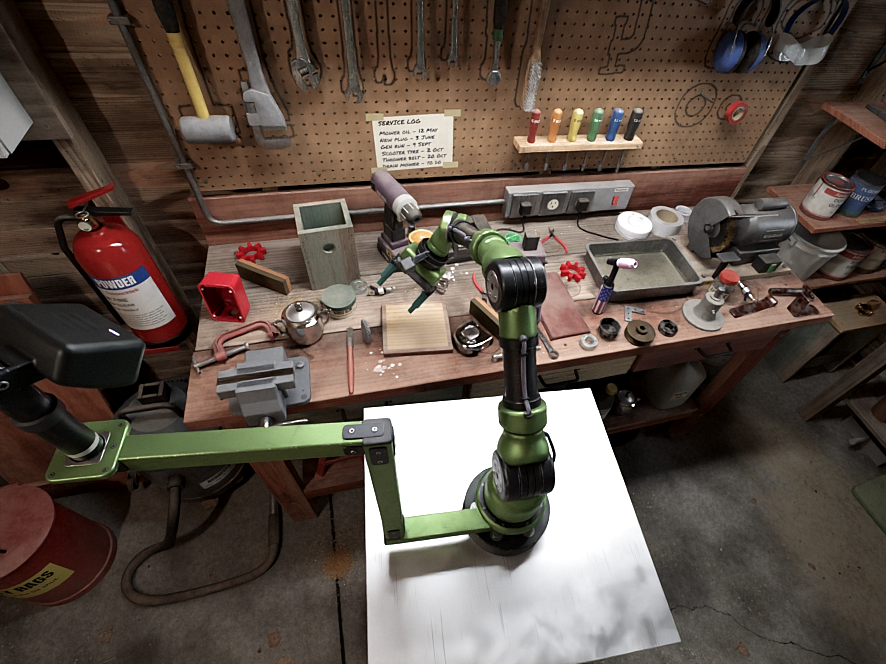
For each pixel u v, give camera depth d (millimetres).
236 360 1044
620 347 1197
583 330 1206
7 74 865
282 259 1266
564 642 777
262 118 993
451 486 930
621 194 1485
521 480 695
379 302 1204
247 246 1256
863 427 2230
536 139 1260
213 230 1241
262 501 1711
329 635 1470
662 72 1223
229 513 1671
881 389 2124
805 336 2199
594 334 1215
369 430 486
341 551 1634
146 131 1107
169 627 1435
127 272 1118
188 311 1520
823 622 1655
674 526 1824
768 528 1859
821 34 1256
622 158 1416
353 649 1454
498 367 1113
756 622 1632
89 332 372
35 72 902
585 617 805
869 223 1641
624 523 920
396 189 1117
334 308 1115
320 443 472
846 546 1846
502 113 1198
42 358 345
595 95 1226
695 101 1321
